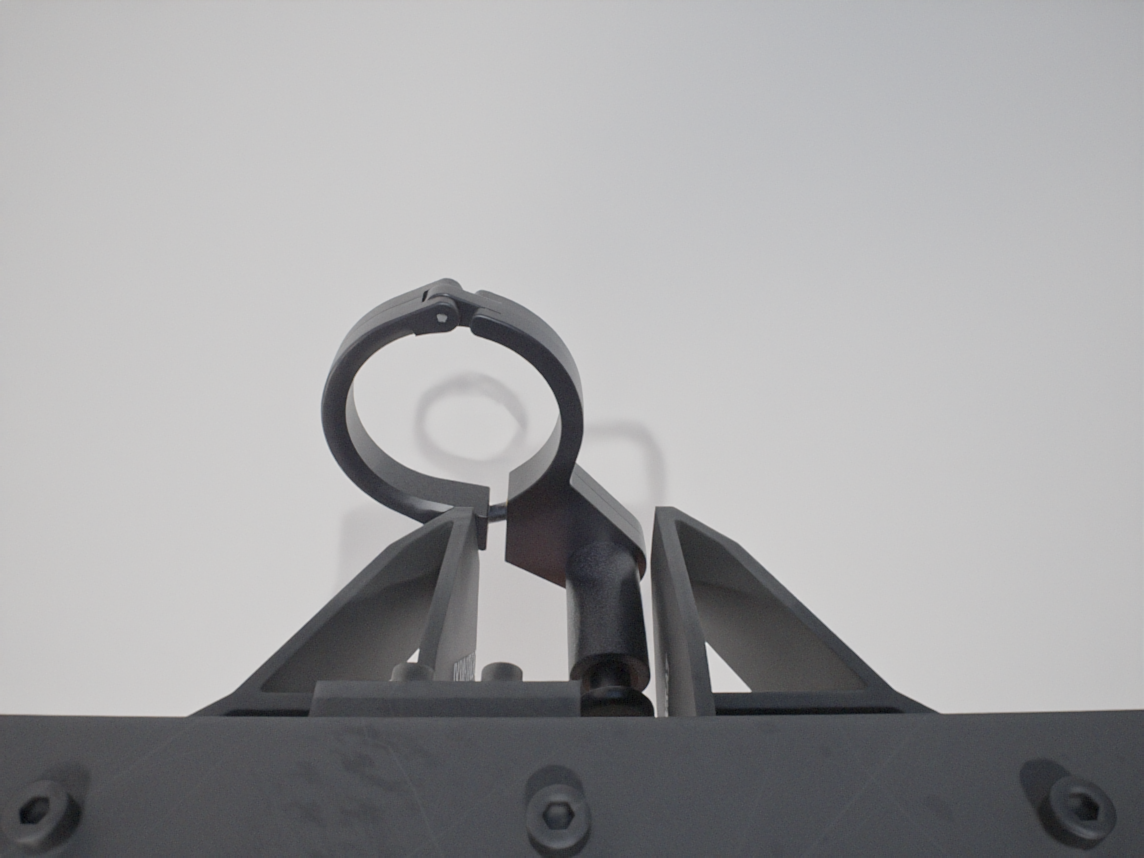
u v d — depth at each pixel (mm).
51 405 301
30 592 310
